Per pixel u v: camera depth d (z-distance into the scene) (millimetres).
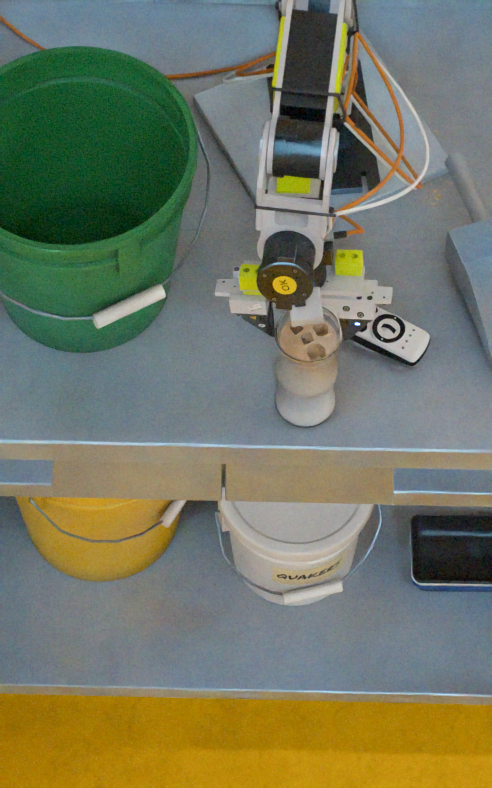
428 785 3228
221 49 2828
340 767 3244
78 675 3105
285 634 3142
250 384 2537
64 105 2553
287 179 2265
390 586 3186
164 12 2863
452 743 3266
